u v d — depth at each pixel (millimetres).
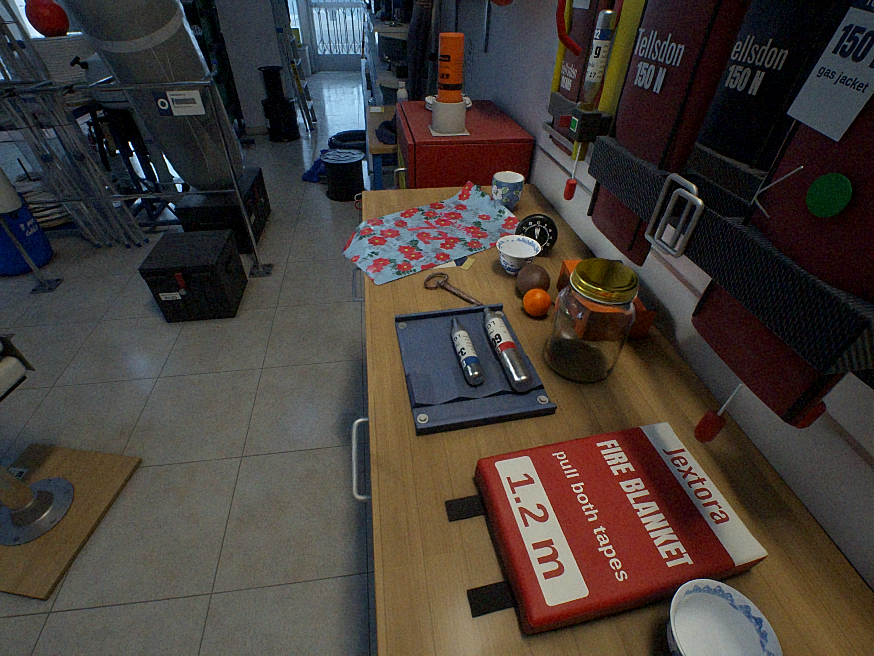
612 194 462
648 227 391
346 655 1044
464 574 398
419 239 906
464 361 584
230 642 1058
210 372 1799
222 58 3988
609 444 467
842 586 387
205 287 1950
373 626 1095
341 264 2490
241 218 2419
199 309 2025
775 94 367
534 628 341
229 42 3983
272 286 2305
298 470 1447
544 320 700
